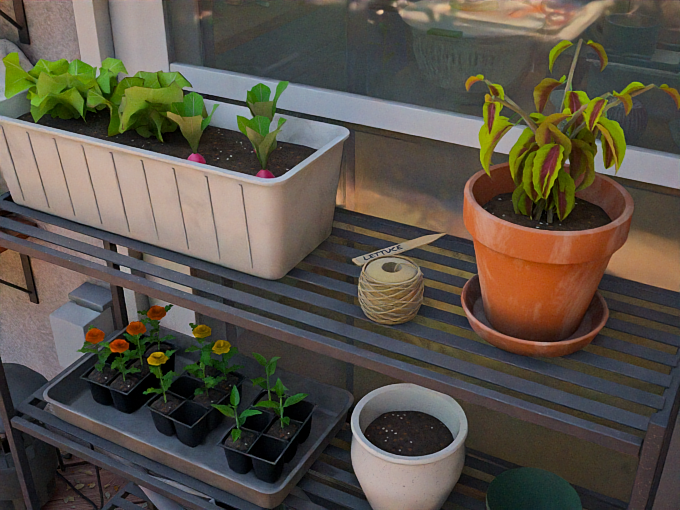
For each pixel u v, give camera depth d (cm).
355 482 127.7
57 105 119.1
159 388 146.6
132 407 140.0
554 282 88.3
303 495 139.4
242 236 104.9
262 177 103.7
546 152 85.6
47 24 144.9
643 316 100.4
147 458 132.1
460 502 124.2
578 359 93.3
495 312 95.2
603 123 81.6
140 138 115.9
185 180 104.5
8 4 147.3
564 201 89.4
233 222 104.3
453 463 114.5
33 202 122.8
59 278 176.3
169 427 134.4
